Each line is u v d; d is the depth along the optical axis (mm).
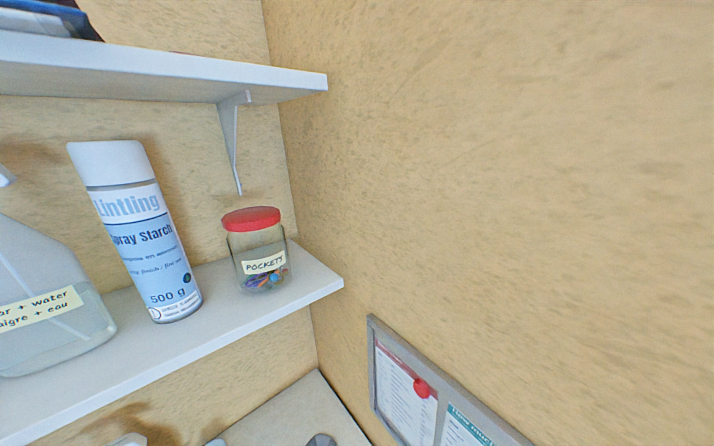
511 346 246
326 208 468
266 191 544
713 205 129
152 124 393
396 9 238
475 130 213
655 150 139
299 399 730
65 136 340
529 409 250
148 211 295
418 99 248
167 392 533
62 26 162
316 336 760
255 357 656
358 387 606
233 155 448
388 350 421
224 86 275
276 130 520
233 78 250
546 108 171
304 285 425
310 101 405
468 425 316
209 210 482
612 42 140
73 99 335
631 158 147
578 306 191
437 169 254
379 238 365
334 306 577
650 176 143
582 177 167
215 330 333
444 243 274
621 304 170
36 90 275
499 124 197
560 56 158
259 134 501
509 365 254
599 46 144
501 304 241
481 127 208
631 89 140
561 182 177
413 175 281
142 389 499
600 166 159
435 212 271
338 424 666
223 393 625
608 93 147
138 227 291
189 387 562
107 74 209
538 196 190
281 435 644
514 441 259
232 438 640
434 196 266
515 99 184
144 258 305
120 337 324
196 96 345
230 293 408
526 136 185
